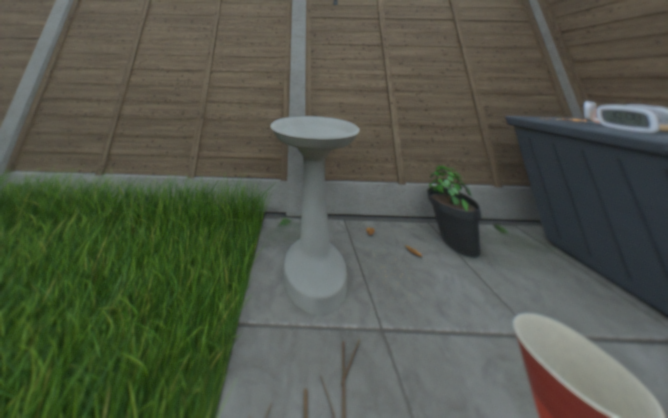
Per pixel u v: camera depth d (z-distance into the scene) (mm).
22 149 1130
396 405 414
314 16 1368
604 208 697
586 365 277
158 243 771
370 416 400
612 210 681
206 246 745
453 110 1178
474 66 1257
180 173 1089
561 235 809
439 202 853
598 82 1081
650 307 613
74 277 613
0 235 762
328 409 407
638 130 697
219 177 1086
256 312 576
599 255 708
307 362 475
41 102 1211
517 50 1287
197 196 958
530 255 793
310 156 743
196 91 1223
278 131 716
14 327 471
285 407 409
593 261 722
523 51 1285
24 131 1147
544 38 1289
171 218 862
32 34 1346
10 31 1353
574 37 1178
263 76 1249
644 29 941
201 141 1139
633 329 556
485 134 1124
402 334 533
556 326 298
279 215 1012
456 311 590
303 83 1193
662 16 895
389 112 1177
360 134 1144
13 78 1254
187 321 513
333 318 565
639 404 239
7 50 1310
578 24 1159
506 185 1060
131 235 809
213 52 1290
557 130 818
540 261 767
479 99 1182
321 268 638
